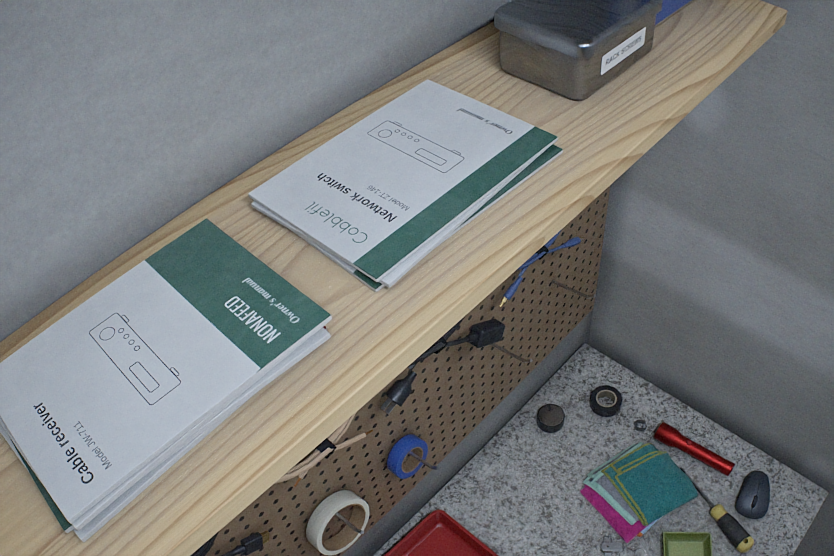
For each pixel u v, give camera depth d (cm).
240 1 53.8
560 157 61.2
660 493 123.6
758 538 119.9
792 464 130.9
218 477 42.5
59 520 39.5
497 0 77.5
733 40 74.1
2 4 39.6
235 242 53.5
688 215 115.9
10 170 45.7
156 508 41.1
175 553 39.7
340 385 46.7
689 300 126.9
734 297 118.7
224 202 59.8
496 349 115.4
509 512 128.1
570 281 125.3
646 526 121.7
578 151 61.6
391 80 71.0
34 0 41.2
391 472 108.4
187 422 42.9
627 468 127.9
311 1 59.0
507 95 68.0
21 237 48.8
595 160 60.7
